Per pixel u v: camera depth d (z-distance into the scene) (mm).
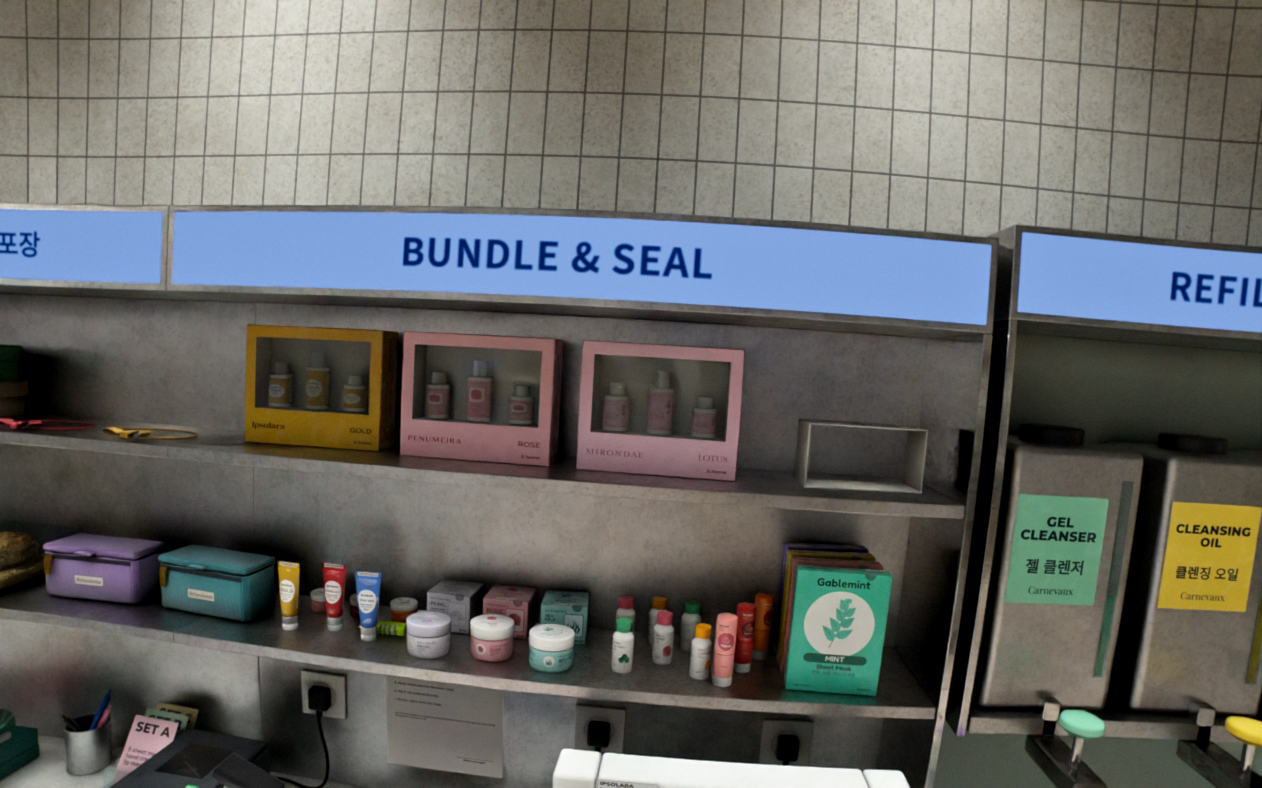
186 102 1125
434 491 1128
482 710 1154
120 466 1165
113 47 1126
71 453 1170
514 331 1098
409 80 1098
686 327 1081
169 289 905
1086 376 1045
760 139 1071
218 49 1114
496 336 979
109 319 1144
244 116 1121
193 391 1143
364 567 1147
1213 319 818
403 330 1110
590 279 867
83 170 1148
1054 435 921
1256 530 864
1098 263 823
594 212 860
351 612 1088
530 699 1147
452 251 875
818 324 933
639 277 863
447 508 1129
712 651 1059
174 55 1120
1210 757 838
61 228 909
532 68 1084
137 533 1174
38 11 1129
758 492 888
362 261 884
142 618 988
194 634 955
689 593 1114
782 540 1098
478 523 1128
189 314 1133
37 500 1183
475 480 903
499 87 1090
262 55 1110
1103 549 881
